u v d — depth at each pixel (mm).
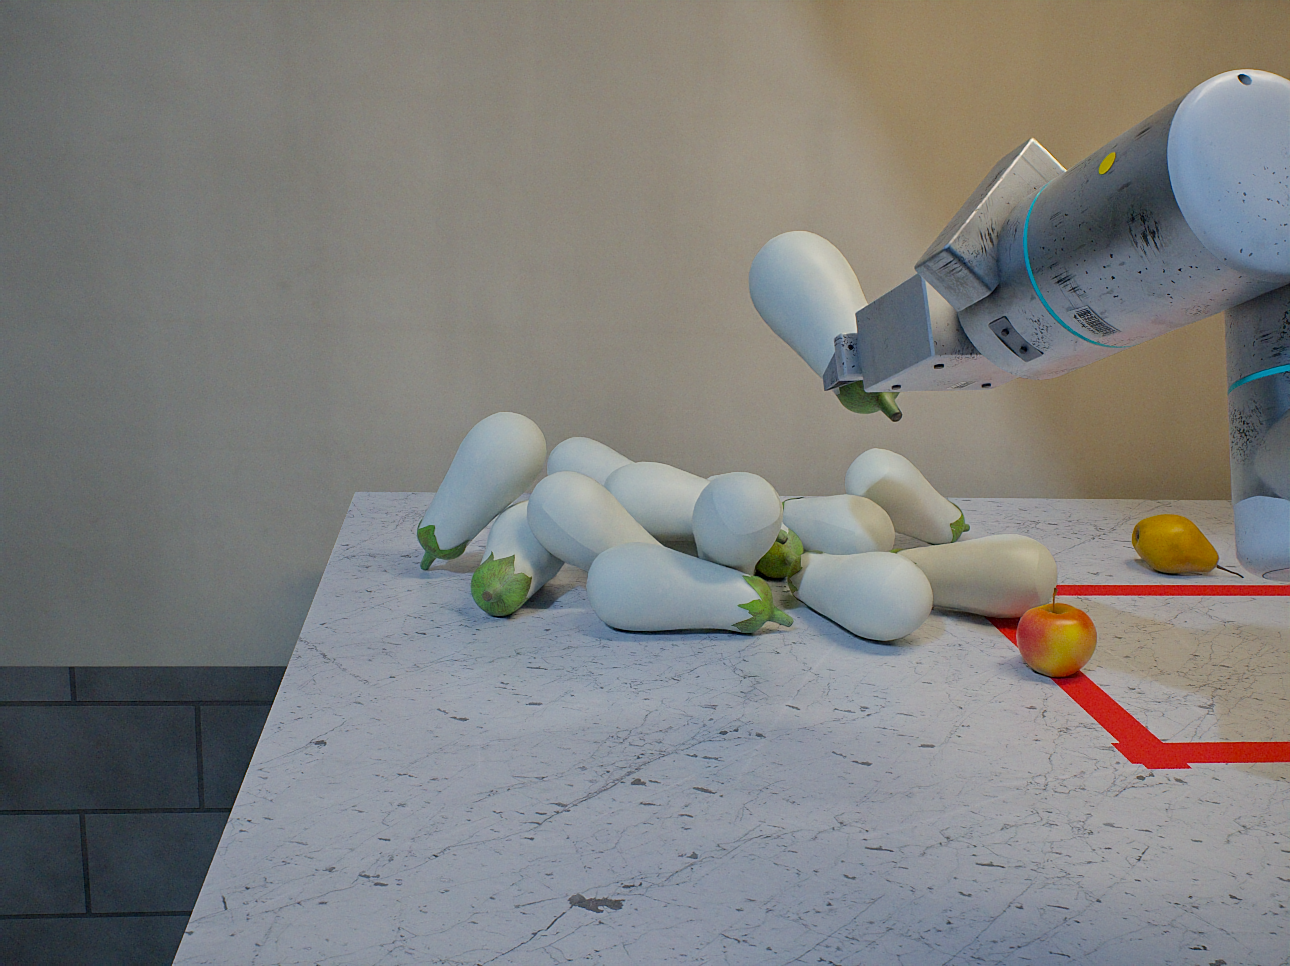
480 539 1337
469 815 777
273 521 1582
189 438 1546
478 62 1475
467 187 1508
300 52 1453
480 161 1502
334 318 1529
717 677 1003
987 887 722
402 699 938
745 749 881
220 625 1607
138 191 1472
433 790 806
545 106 1495
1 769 1623
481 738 880
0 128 1440
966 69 1534
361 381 1551
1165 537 1292
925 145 1551
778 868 733
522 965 635
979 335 710
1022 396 1641
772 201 1548
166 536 1572
